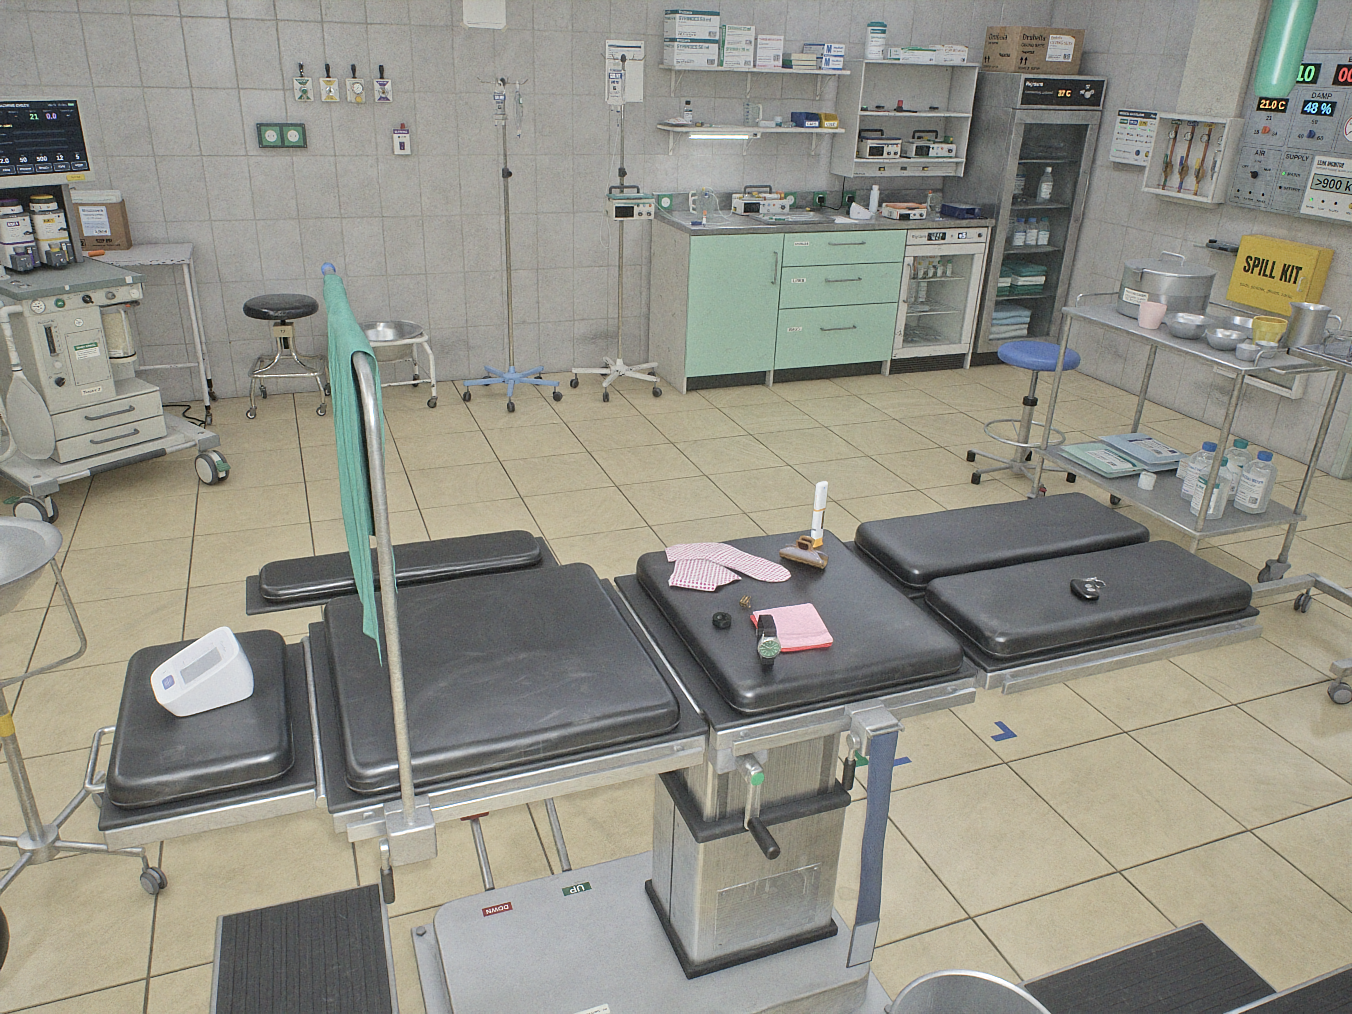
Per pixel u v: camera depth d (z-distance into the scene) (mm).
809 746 1832
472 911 2064
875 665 1608
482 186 5280
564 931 2025
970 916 2235
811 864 1934
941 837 2455
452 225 5303
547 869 2317
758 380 5746
